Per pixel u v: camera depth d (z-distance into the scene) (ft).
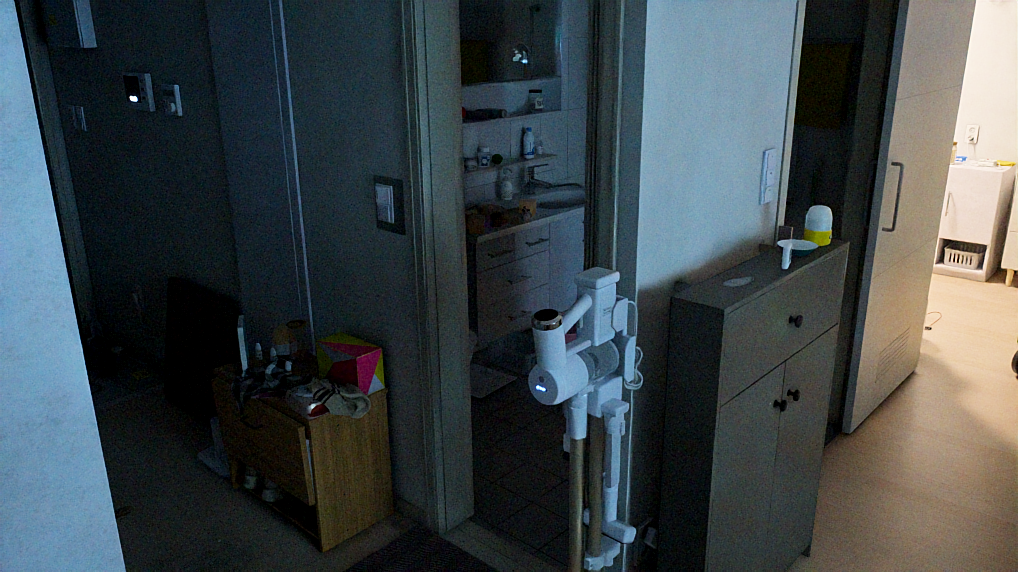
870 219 10.211
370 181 8.389
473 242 11.254
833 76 12.371
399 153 7.962
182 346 11.950
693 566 6.628
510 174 13.823
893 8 9.659
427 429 8.718
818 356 7.568
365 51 7.936
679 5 6.026
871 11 9.818
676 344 6.204
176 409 12.121
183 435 11.353
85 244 14.548
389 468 9.309
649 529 7.252
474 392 12.377
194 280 11.833
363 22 7.851
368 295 8.914
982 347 14.047
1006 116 17.479
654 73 5.963
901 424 11.432
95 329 14.244
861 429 11.306
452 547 8.823
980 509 9.447
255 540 9.031
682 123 6.407
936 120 11.119
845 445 10.889
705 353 6.044
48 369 2.269
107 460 10.724
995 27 17.220
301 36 8.592
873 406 11.709
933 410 11.826
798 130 13.224
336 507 8.817
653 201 6.321
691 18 6.188
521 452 10.805
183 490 10.014
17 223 2.135
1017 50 17.053
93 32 12.083
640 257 6.347
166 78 10.897
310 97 8.750
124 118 12.117
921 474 10.181
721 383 6.060
